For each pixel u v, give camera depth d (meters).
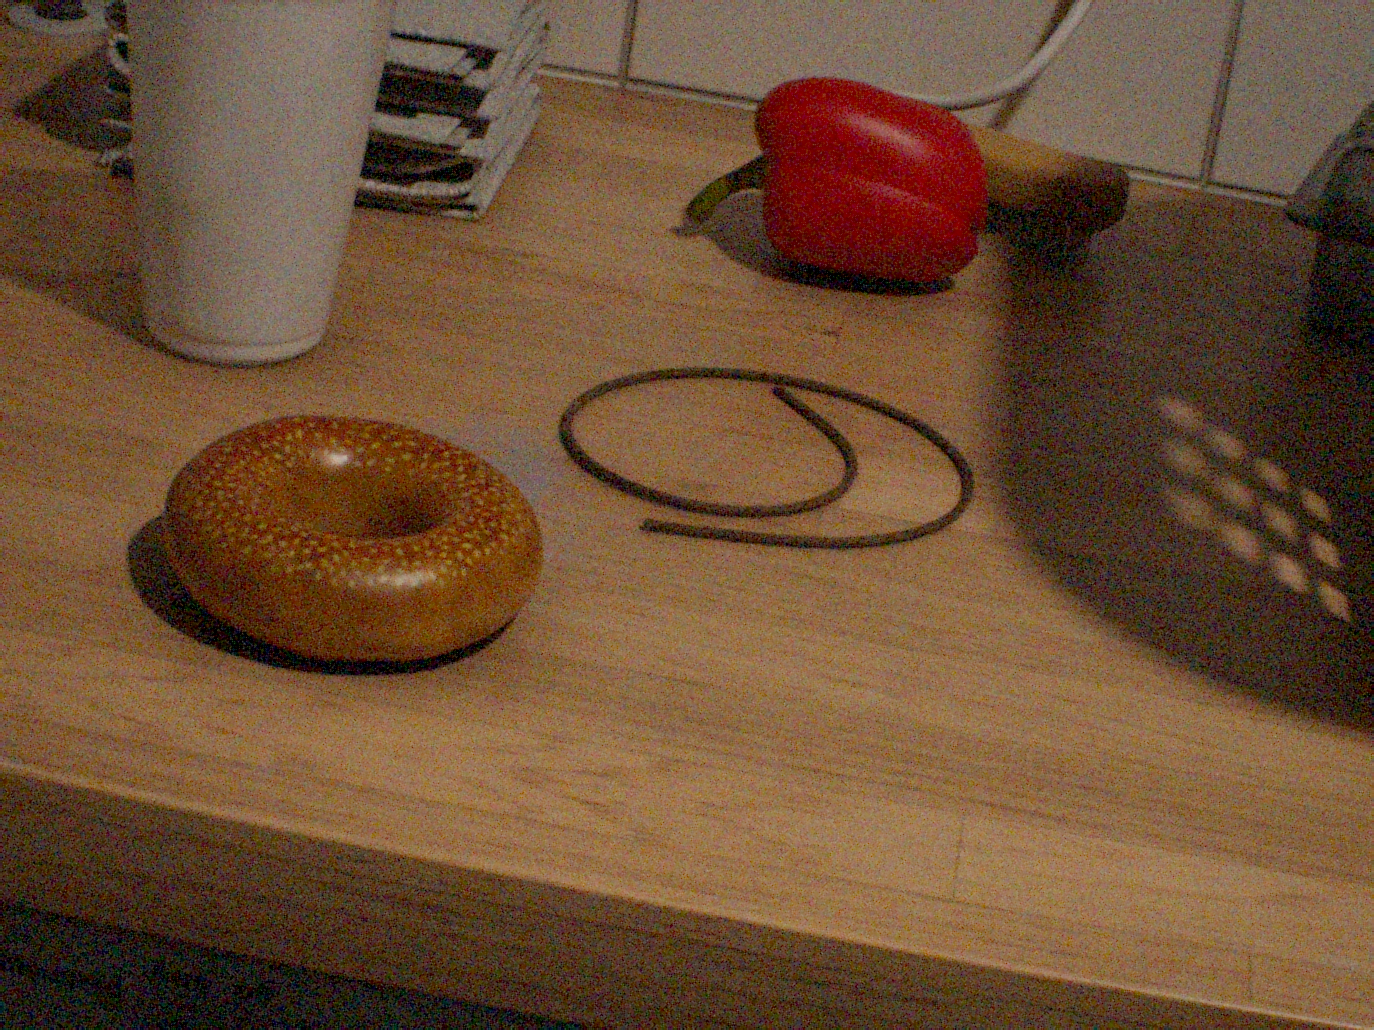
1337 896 0.718
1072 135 1.228
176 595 0.782
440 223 1.067
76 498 0.827
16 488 0.827
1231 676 0.820
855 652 0.805
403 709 0.744
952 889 0.699
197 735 0.718
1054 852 0.721
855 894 0.692
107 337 0.934
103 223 1.025
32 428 0.865
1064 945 0.683
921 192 1.031
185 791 0.694
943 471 0.924
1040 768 0.759
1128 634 0.836
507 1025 0.777
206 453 0.788
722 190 1.067
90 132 1.111
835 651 0.804
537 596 0.810
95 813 0.693
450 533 0.764
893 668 0.799
